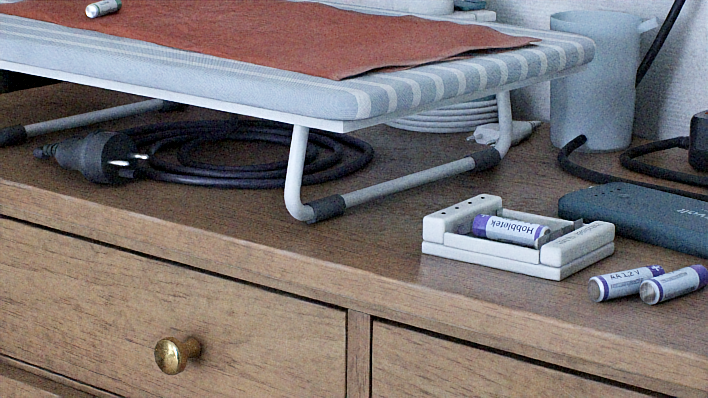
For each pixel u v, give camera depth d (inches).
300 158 41.90
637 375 36.10
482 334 38.57
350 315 41.05
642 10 52.64
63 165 46.80
